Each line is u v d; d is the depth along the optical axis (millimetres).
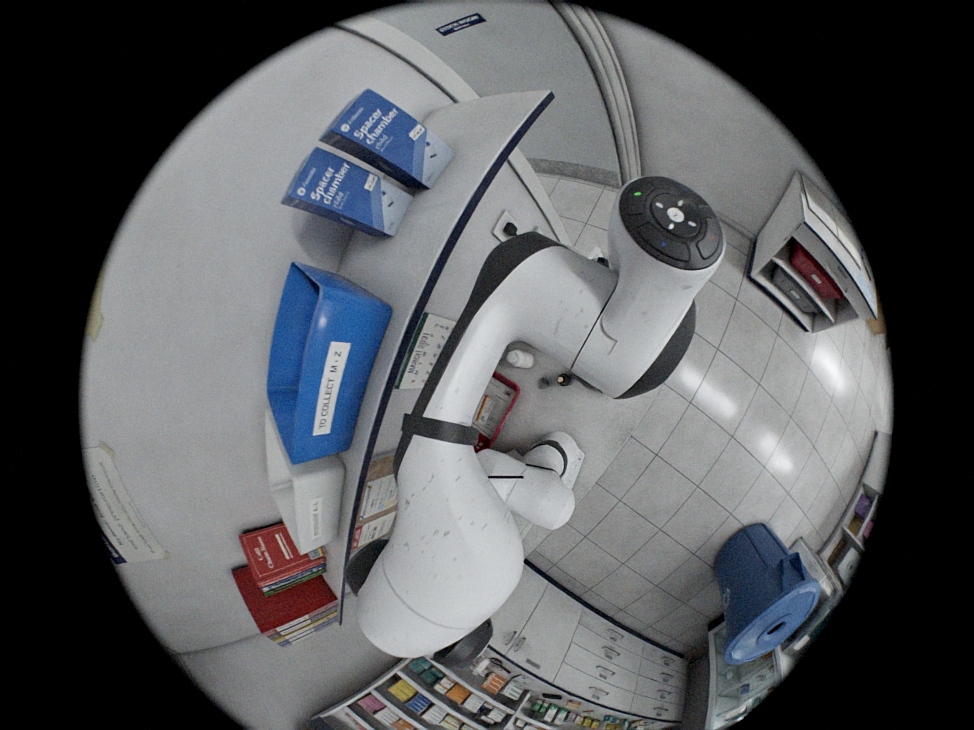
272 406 321
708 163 528
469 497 157
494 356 203
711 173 583
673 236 88
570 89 496
